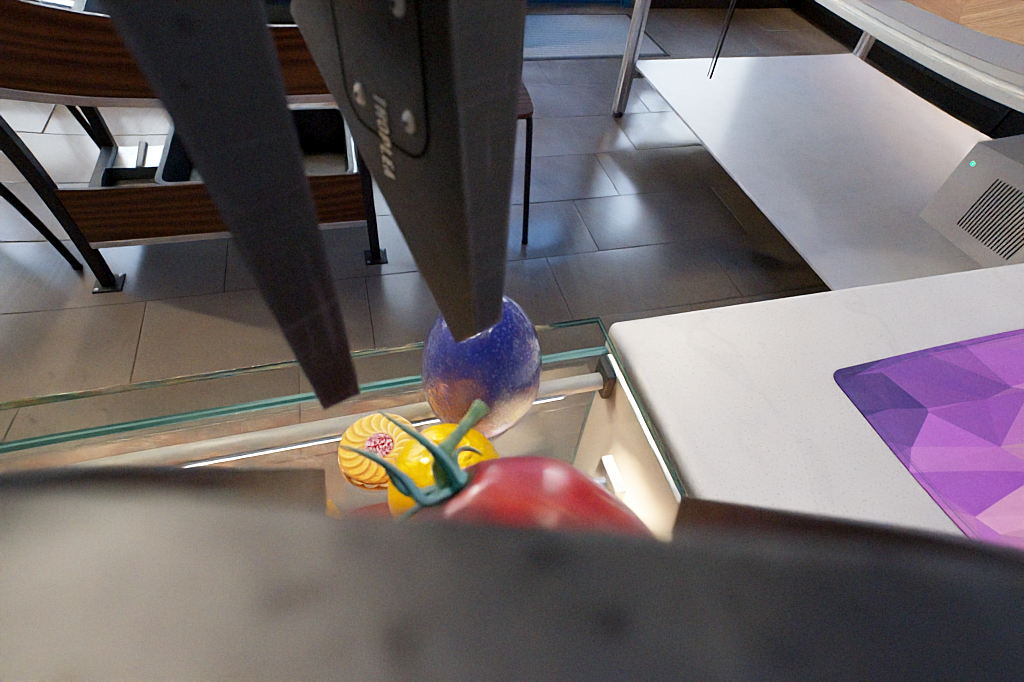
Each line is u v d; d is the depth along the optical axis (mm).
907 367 567
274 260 77
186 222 1608
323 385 91
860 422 518
